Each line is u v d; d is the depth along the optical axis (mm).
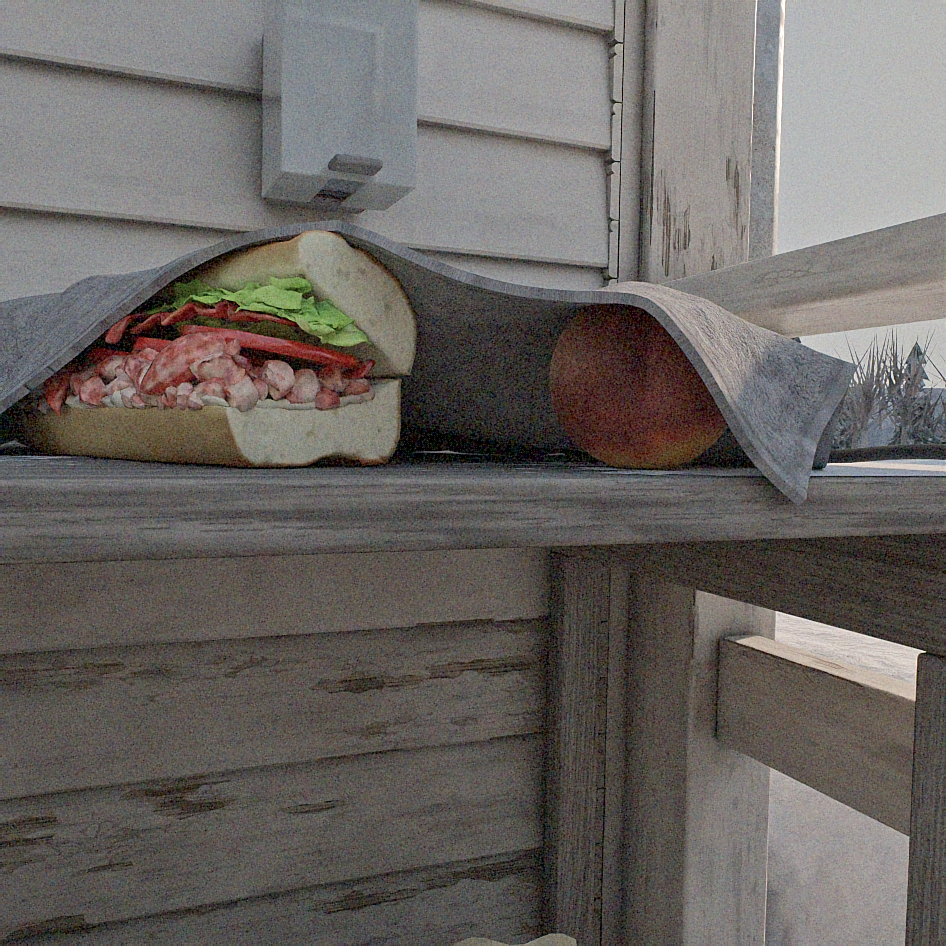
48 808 674
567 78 803
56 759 666
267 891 730
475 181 774
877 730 605
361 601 750
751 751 720
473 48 769
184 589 697
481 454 580
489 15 779
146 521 238
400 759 780
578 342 336
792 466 317
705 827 764
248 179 700
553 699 805
